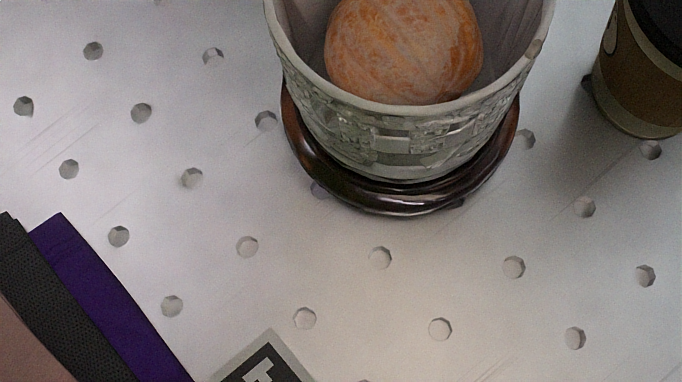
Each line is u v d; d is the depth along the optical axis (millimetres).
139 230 519
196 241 516
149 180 526
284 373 497
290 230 516
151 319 507
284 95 507
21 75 544
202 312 507
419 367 495
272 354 500
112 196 524
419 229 513
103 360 490
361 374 496
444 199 490
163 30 547
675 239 506
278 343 501
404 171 449
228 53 542
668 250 505
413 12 364
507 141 496
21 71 545
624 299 500
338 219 516
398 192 480
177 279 512
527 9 404
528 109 527
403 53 363
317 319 504
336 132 408
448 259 509
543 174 518
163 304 513
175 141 530
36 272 505
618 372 490
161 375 494
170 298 516
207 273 512
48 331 493
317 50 497
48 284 503
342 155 456
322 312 504
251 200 521
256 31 545
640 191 514
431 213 515
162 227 519
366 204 491
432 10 366
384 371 496
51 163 530
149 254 515
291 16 428
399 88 368
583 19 539
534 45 357
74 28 550
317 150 486
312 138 489
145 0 552
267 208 519
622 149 520
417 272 508
